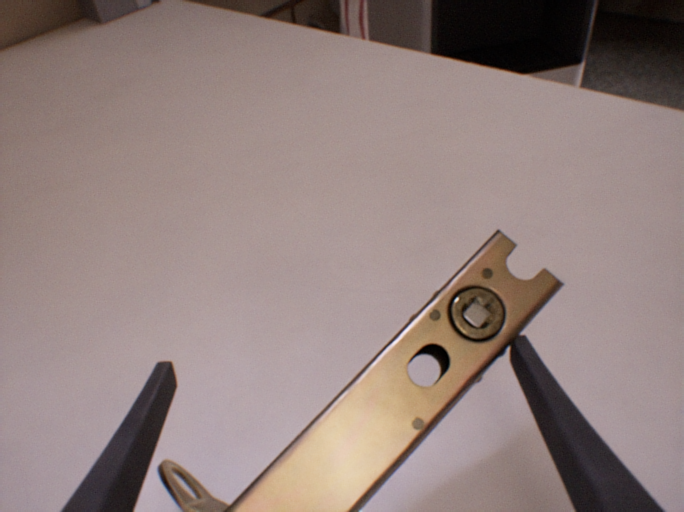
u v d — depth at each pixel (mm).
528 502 163
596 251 237
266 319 226
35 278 259
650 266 228
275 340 218
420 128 325
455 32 890
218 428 191
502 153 298
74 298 246
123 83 413
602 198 263
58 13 518
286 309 229
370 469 128
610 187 268
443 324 138
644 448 172
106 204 298
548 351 202
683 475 165
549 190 271
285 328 222
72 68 445
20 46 496
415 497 168
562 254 238
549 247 242
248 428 190
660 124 304
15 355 225
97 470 110
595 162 284
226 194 294
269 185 297
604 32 2432
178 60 436
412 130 324
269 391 201
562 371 195
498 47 910
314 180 296
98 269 259
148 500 175
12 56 479
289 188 293
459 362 135
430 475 172
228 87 391
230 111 364
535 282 141
